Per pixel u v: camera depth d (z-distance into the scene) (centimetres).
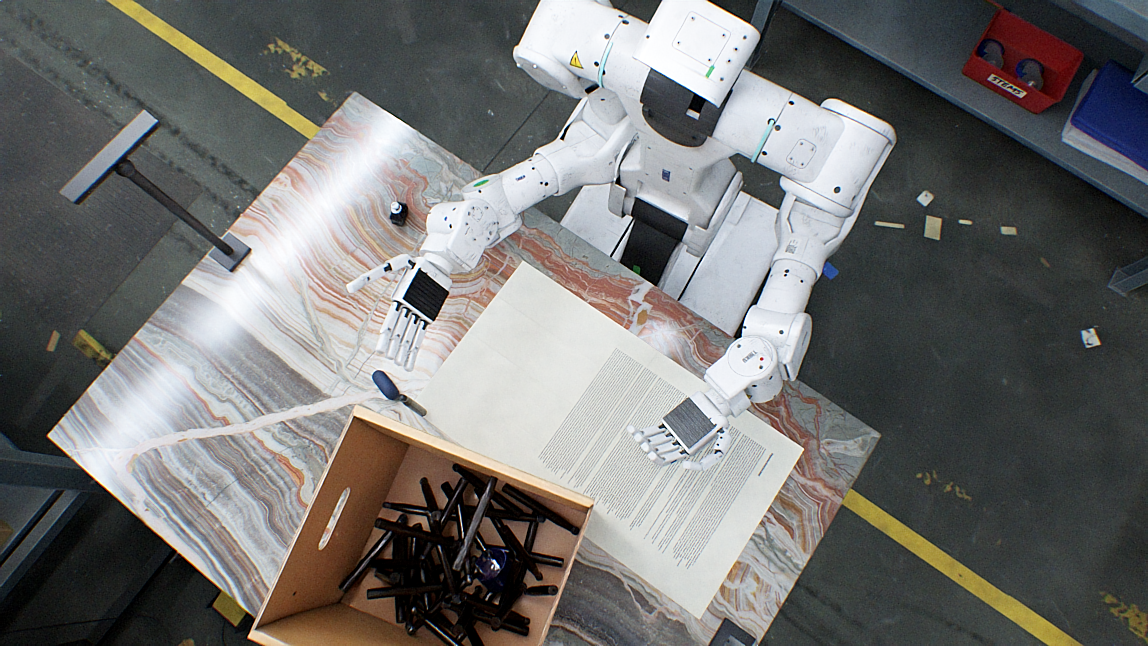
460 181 140.5
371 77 231.1
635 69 93.4
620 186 134.1
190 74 232.0
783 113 89.7
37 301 208.7
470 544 98.8
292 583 93.3
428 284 111.5
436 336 131.4
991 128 225.0
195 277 135.0
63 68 233.2
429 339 131.3
